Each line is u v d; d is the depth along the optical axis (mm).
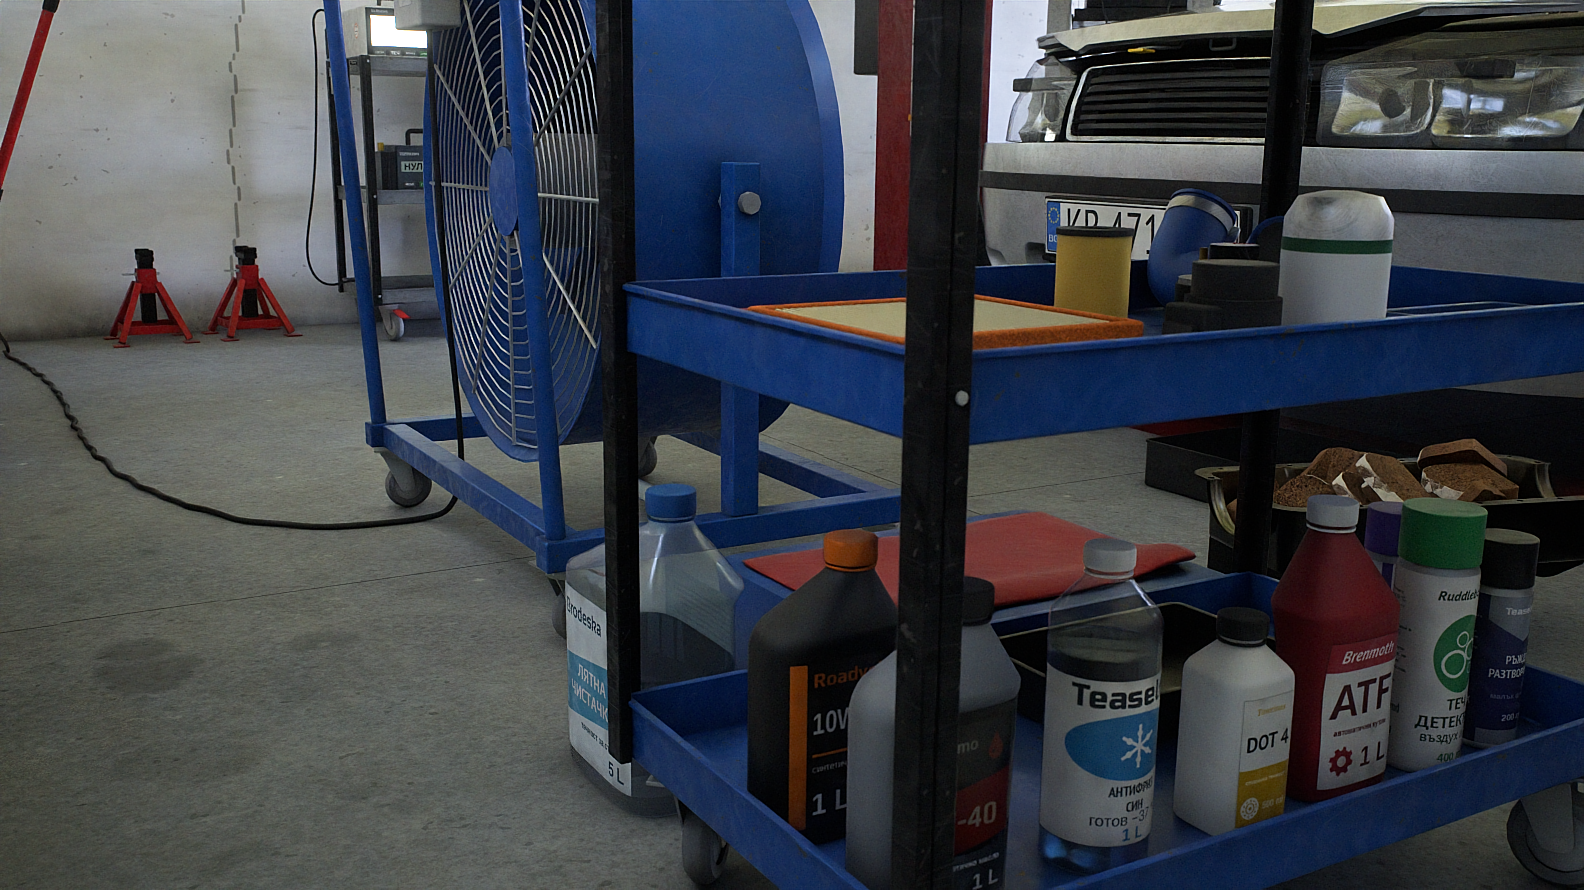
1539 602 2075
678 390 2018
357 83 4851
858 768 952
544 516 1788
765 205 1910
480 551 2271
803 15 1972
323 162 4844
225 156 4686
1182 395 898
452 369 2351
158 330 4440
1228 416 3306
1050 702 1038
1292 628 1144
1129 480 2794
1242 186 2529
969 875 973
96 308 4578
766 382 967
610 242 1140
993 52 6138
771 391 963
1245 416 1574
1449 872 1303
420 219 5043
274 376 3874
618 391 1164
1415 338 1002
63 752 1522
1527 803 1272
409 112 4956
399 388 3713
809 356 915
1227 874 1007
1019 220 3112
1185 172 2643
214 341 4506
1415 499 1223
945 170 761
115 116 4504
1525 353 1069
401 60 4388
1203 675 1093
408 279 4956
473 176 2247
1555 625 1977
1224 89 3013
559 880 1271
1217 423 3223
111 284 4587
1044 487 2730
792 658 1042
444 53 2317
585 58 1820
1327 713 1144
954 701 834
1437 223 2304
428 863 1299
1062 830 1041
